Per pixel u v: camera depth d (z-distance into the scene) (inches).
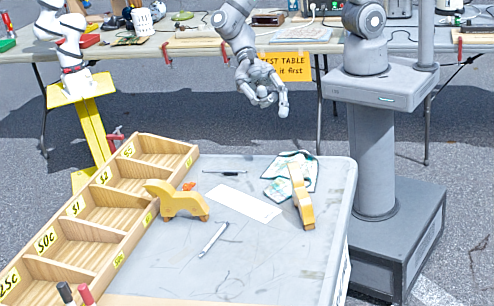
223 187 55.98
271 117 136.61
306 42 97.84
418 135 123.84
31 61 105.93
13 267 41.03
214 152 121.63
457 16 102.75
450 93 144.40
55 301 41.07
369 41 63.22
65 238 48.01
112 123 139.03
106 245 47.34
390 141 71.80
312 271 43.92
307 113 137.59
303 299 41.12
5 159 124.30
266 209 52.04
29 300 41.21
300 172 49.76
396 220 76.86
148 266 45.29
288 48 98.21
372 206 76.18
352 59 64.30
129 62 183.92
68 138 132.55
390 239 73.13
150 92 157.07
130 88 161.15
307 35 99.49
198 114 140.82
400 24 106.51
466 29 96.86
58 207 104.46
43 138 121.37
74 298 41.34
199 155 62.20
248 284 42.87
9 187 112.37
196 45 99.96
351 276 76.33
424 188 83.79
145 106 147.83
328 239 47.53
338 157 60.39
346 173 57.27
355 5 61.69
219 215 51.57
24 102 157.10
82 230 47.19
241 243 47.60
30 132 137.29
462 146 118.22
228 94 151.91
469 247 87.99
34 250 43.67
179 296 41.92
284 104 52.24
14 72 184.36
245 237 48.34
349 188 54.70
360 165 72.90
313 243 47.14
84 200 51.04
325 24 109.22
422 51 64.62
